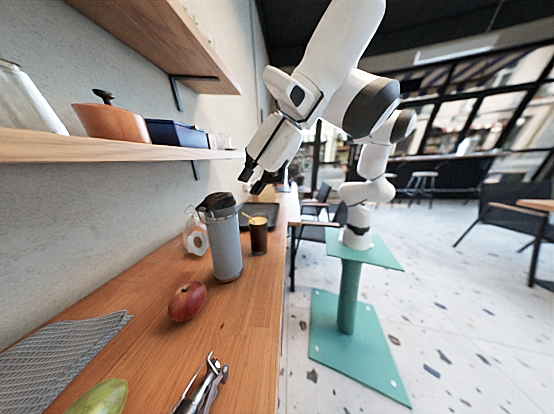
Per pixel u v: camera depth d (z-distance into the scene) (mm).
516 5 3045
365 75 308
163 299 404
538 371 1101
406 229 2597
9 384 298
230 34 1323
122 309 392
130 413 256
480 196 1969
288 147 299
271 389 260
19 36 366
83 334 344
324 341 1089
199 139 528
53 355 322
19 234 351
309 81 266
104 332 336
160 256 561
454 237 2407
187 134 473
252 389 261
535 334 1282
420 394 941
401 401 903
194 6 885
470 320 1312
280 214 907
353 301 1030
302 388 921
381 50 3229
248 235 675
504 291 1586
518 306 1463
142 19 434
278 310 362
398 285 1543
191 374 280
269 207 981
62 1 426
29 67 370
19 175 349
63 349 327
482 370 1062
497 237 2451
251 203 1040
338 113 332
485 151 3750
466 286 1598
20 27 369
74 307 411
